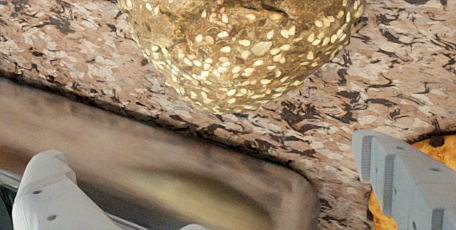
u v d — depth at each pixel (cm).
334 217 26.8
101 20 29.0
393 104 23.4
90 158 26.5
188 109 28.5
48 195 9.4
